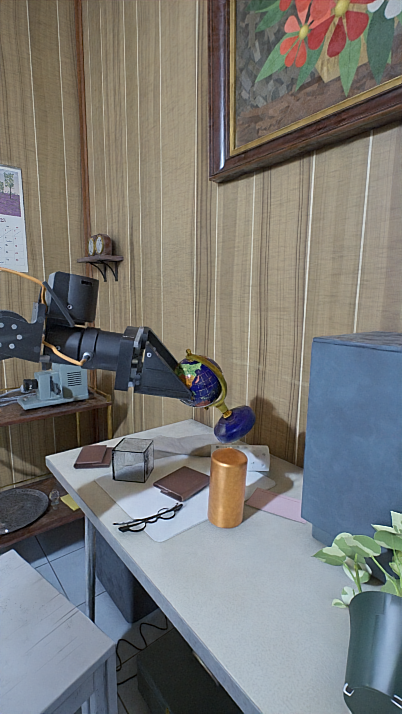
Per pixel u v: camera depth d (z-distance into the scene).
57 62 1.621
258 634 0.463
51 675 0.495
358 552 0.451
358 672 0.352
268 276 0.939
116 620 1.303
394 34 0.647
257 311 0.981
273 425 0.977
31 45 1.550
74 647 0.535
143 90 1.303
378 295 0.724
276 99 0.855
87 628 0.566
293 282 0.880
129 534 0.655
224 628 0.471
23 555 1.622
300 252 0.856
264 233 0.935
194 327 1.208
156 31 1.208
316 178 0.805
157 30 1.203
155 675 1.002
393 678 0.335
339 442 0.568
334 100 0.747
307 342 0.866
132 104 1.370
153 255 1.362
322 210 0.801
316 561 0.592
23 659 0.517
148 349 0.476
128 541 0.636
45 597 0.623
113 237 1.604
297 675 0.414
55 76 1.624
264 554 0.607
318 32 0.754
